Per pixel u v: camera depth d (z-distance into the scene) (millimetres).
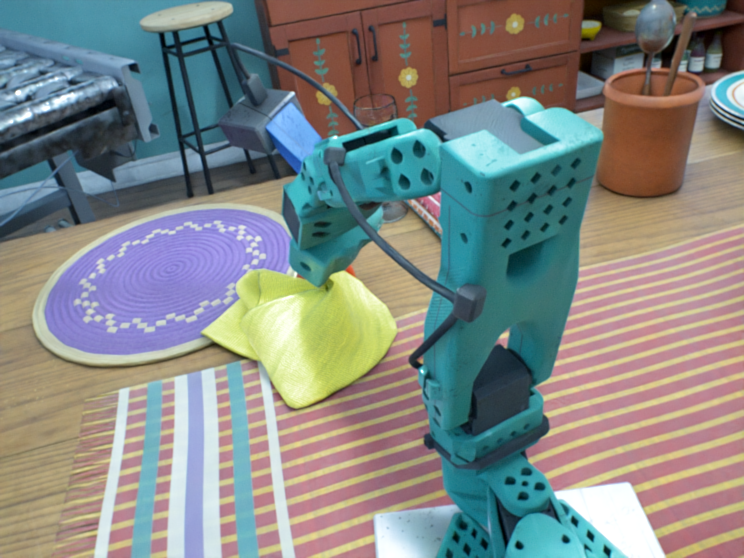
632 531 329
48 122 1312
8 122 1242
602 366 454
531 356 265
